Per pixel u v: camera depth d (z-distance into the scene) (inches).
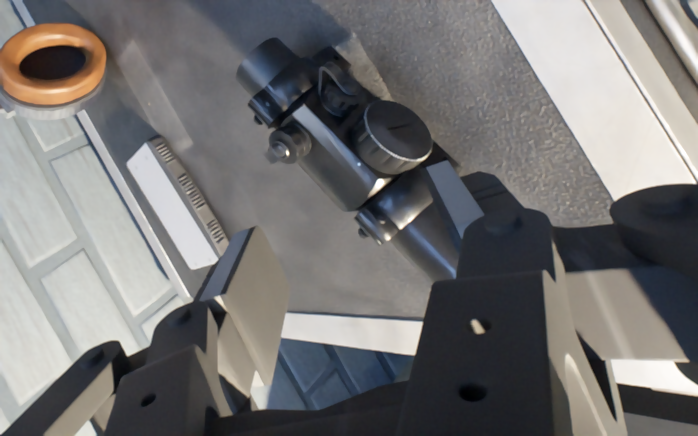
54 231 22.20
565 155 7.26
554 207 7.69
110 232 23.43
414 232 7.82
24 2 20.96
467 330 1.98
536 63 7.01
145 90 16.09
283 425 2.29
